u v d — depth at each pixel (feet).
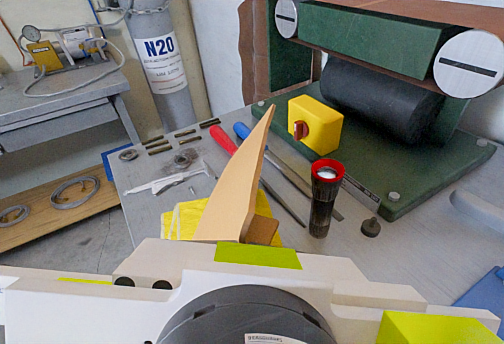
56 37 4.023
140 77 5.477
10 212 4.944
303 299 0.255
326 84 1.705
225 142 1.731
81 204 4.957
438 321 0.254
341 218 1.290
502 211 1.117
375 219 1.172
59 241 5.015
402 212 1.234
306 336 0.202
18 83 3.979
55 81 3.924
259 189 1.445
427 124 1.445
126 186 1.601
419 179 1.326
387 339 0.250
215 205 0.948
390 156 1.471
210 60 5.343
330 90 1.700
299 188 1.452
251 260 0.277
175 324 0.230
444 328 0.245
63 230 5.206
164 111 5.379
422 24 1.044
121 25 4.824
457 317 0.265
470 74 0.957
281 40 1.933
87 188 5.277
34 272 0.319
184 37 5.475
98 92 3.620
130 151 1.829
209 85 6.016
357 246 1.187
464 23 0.940
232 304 0.223
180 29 5.354
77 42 4.122
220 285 0.248
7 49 4.246
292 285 0.252
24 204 5.075
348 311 0.272
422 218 1.271
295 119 1.583
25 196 5.241
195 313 0.229
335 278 0.327
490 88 0.923
